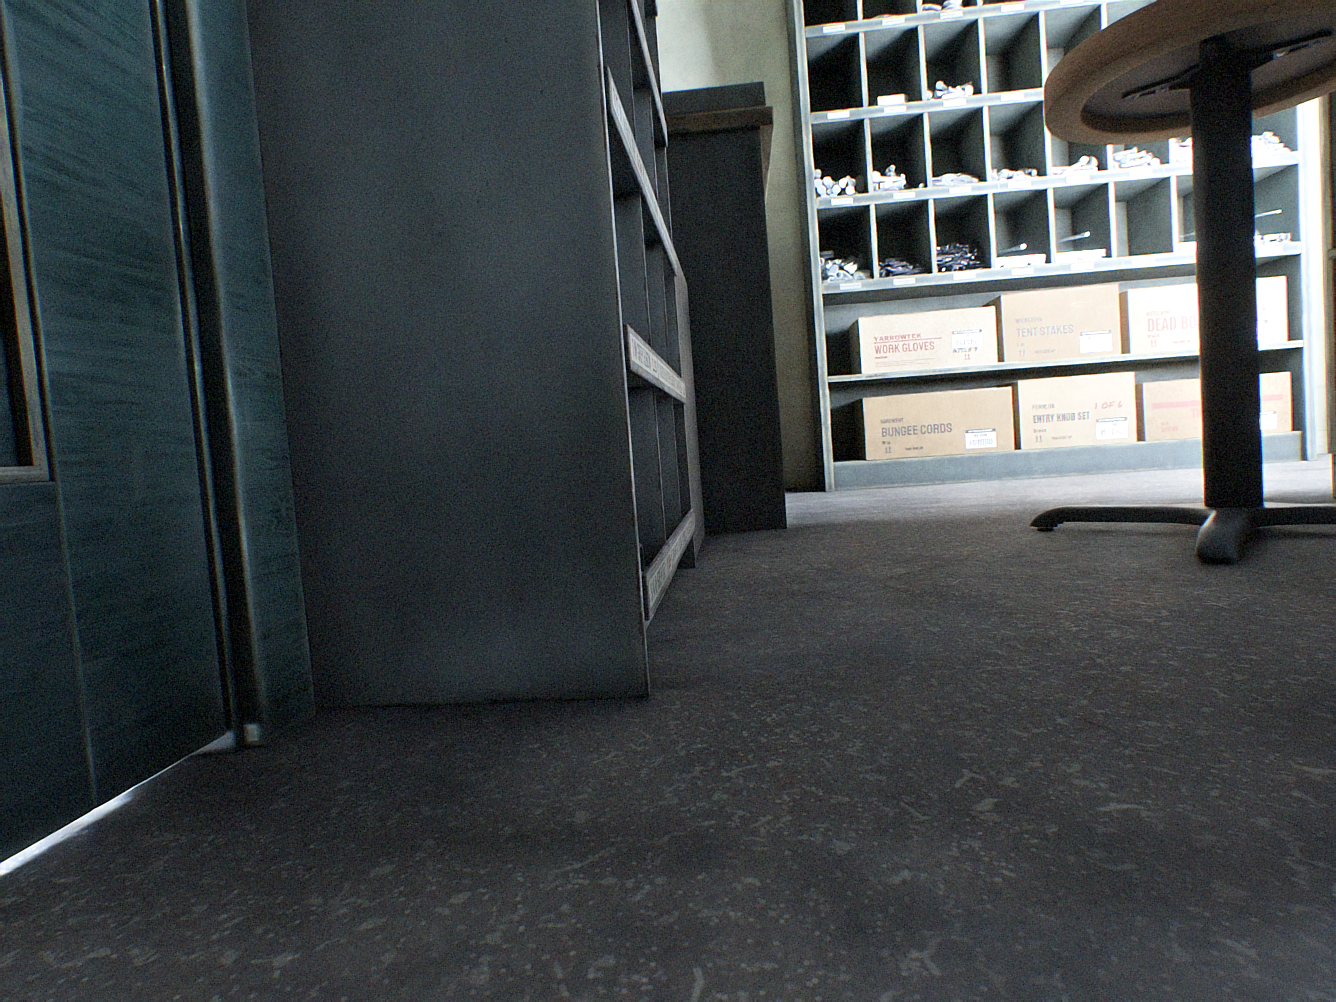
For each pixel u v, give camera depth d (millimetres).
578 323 610
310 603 645
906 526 1585
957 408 2639
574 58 597
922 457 2645
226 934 340
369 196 619
